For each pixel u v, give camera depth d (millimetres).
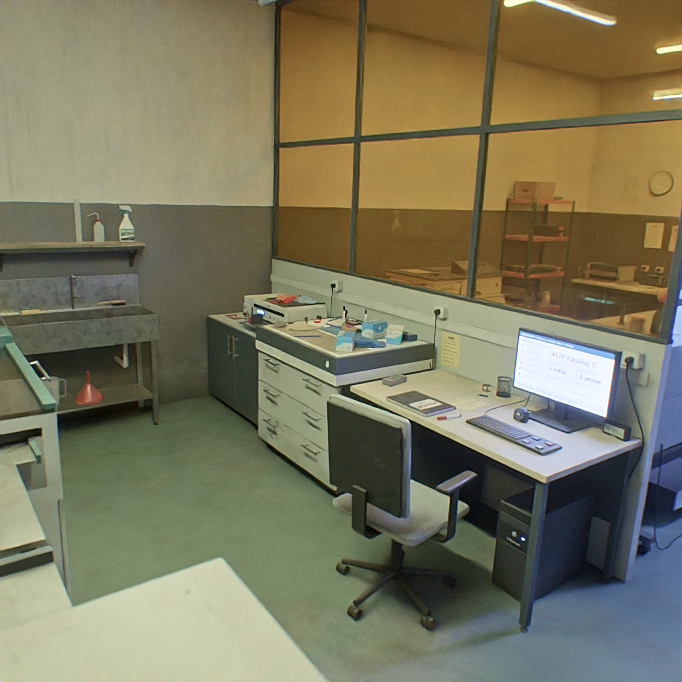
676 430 3028
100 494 3610
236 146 5031
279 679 757
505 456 2540
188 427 4659
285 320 4446
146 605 876
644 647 2527
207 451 4249
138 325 4405
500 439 2716
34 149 4189
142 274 4810
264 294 5049
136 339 4419
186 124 4753
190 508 3489
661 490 3458
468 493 3531
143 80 4500
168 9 4493
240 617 864
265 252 5404
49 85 4157
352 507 2535
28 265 4325
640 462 2817
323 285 4819
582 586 2912
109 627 830
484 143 3366
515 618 2674
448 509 2669
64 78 4200
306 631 2549
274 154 5230
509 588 2804
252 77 4981
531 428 2859
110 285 4674
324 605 2713
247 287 5376
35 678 741
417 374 3652
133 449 4238
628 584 2940
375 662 2394
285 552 3099
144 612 862
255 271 5387
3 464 1984
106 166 4481
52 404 2156
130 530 3246
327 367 3452
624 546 2932
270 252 5433
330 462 2610
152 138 4628
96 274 4608
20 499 1770
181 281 5010
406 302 4030
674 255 2597
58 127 4244
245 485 3782
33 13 4014
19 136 4120
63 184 4341
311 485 3813
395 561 2770
